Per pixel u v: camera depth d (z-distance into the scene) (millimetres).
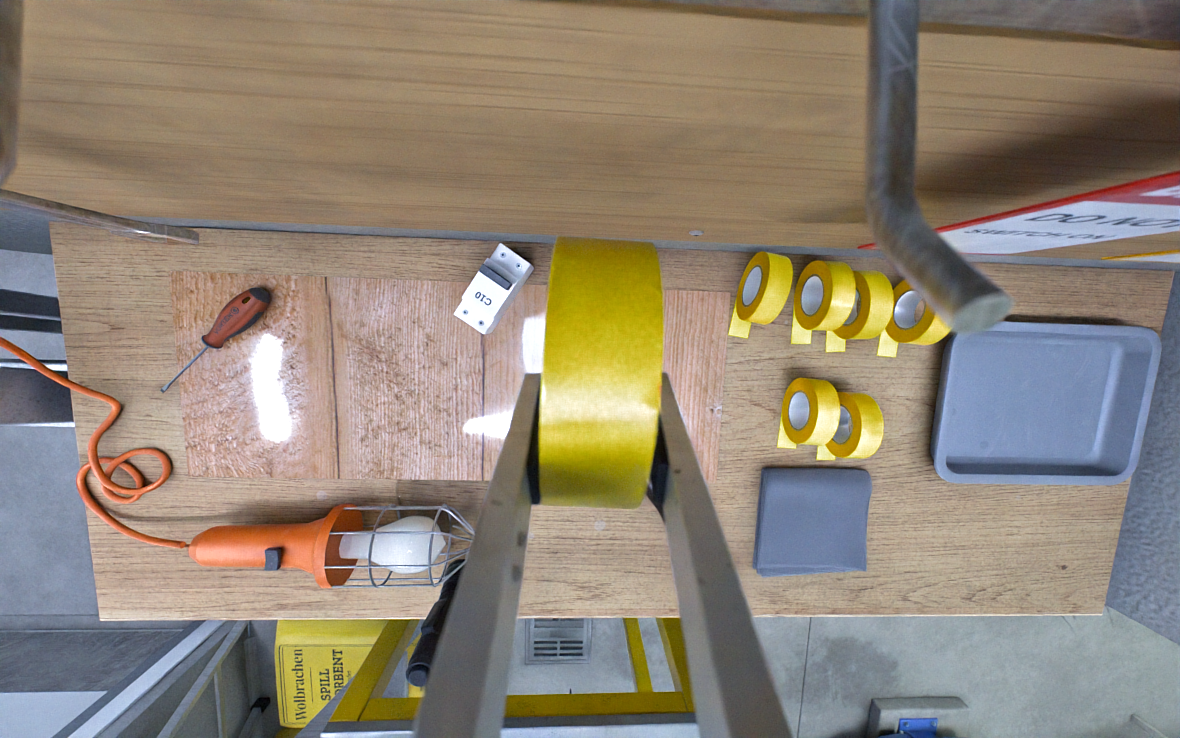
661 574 505
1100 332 461
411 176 193
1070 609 541
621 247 96
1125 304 490
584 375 81
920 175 169
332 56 102
